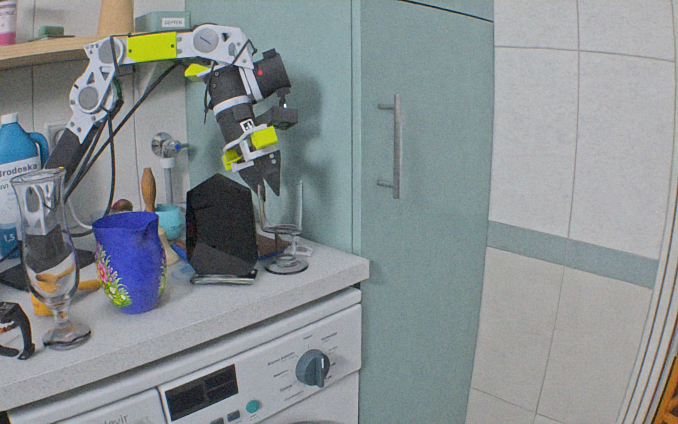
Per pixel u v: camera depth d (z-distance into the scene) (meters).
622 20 0.820
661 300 0.867
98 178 1.046
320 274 0.769
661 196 0.849
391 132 0.845
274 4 0.869
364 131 0.798
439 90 0.921
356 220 0.838
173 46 0.665
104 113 0.682
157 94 1.111
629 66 0.839
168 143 1.098
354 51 0.764
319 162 0.870
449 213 1.024
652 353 0.894
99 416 0.533
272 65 0.700
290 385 0.766
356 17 0.745
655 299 0.877
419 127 0.898
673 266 0.838
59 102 0.936
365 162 0.813
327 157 0.853
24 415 0.461
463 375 1.236
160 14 0.918
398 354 0.994
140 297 0.606
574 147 0.971
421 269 0.990
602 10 0.845
